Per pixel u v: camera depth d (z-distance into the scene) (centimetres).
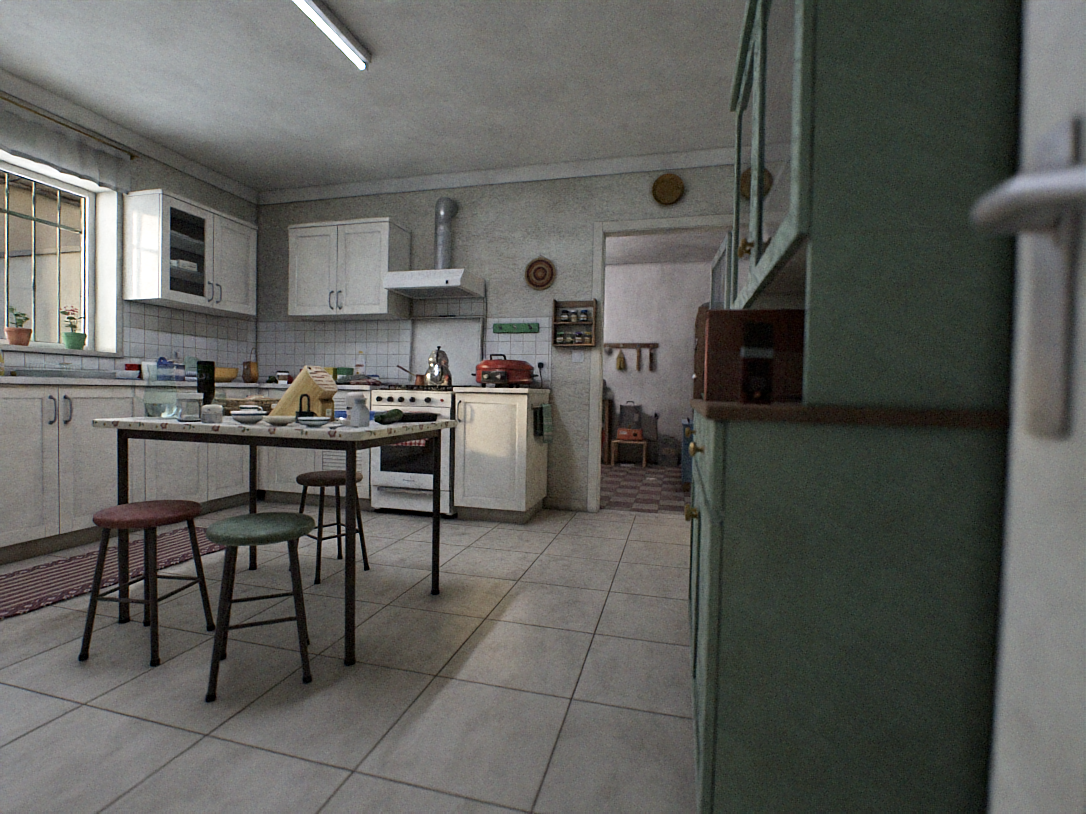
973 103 76.7
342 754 123.8
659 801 111.4
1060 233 37.0
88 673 154.9
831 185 81.8
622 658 172.4
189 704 141.5
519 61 261.6
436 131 334.9
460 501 348.1
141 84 285.5
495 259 399.0
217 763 119.4
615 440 642.6
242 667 161.2
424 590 227.7
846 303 81.7
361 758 122.7
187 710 138.8
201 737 128.2
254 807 107.1
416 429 189.9
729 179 355.3
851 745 82.7
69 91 292.6
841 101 81.2
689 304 651.4
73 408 267.0
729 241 367.7
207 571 243.9
